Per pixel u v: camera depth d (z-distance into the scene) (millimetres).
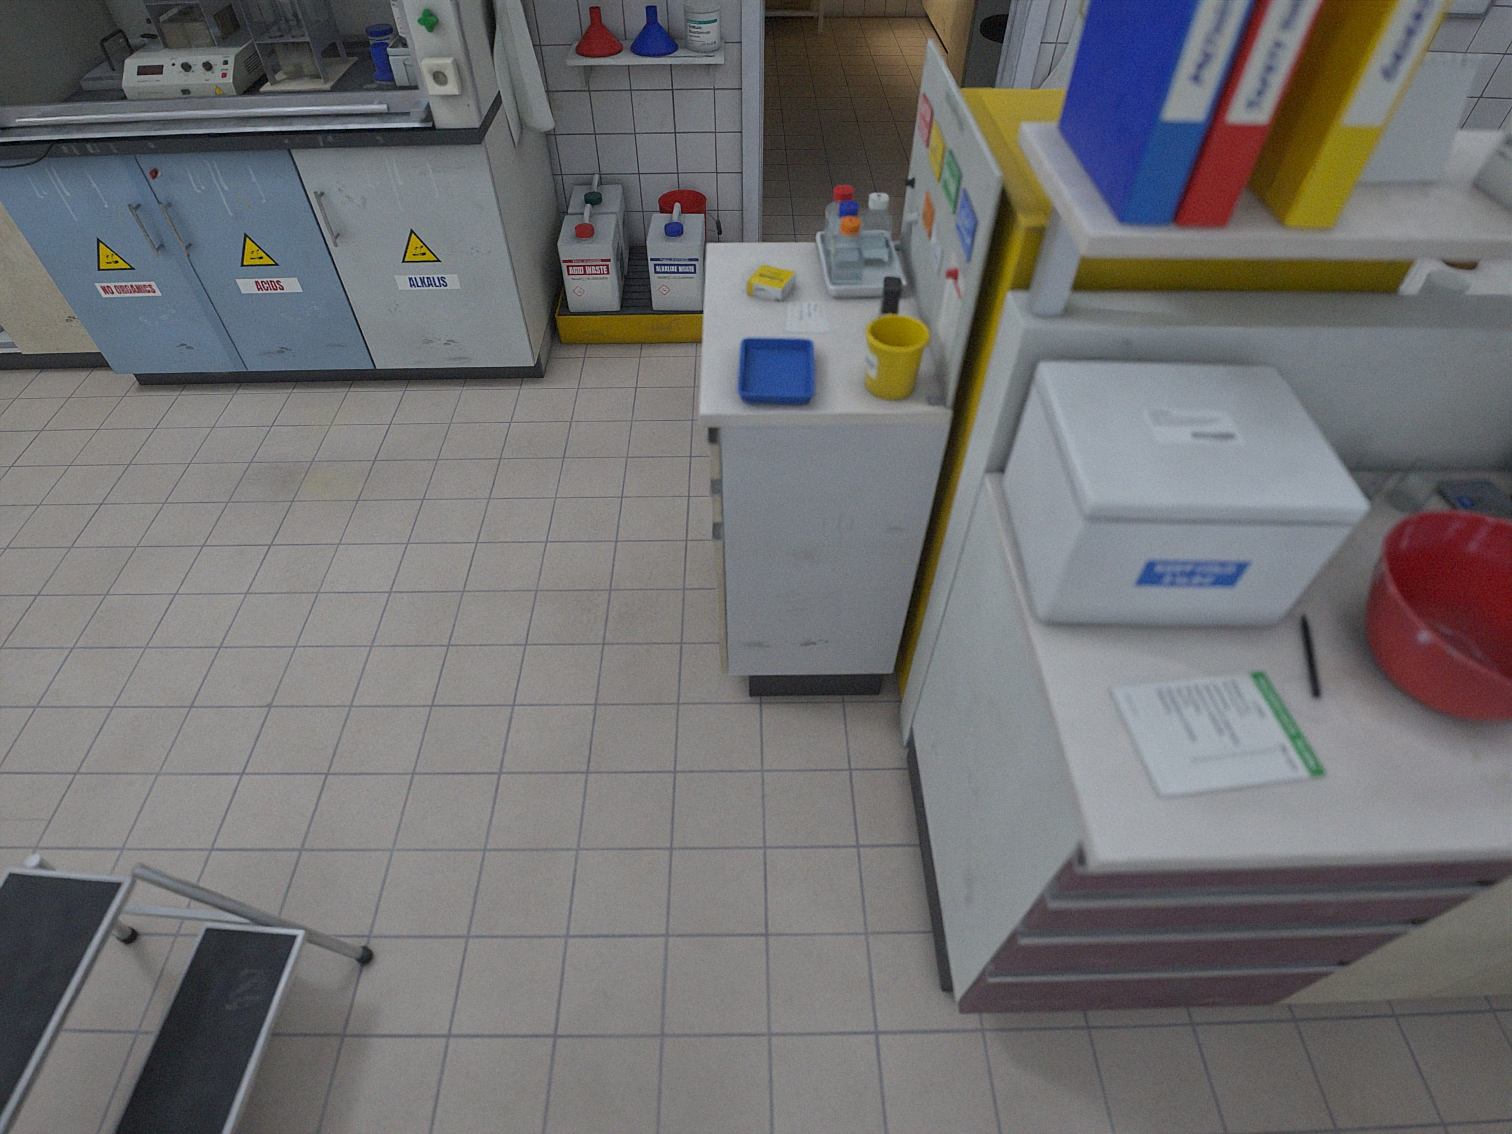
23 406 2892
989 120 1361
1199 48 772
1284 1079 1513
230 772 1944
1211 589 1038
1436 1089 1494
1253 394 1061
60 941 1267
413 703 2071
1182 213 893
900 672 2045
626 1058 1549
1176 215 905
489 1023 1589
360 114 2253
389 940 1691
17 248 2623
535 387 2935
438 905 1739
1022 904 1139
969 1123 1476
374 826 1855
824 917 1722
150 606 2280
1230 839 904
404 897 1750
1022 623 1131
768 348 1511
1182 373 1091
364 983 1635
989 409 1270
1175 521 951
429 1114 1487
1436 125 954
